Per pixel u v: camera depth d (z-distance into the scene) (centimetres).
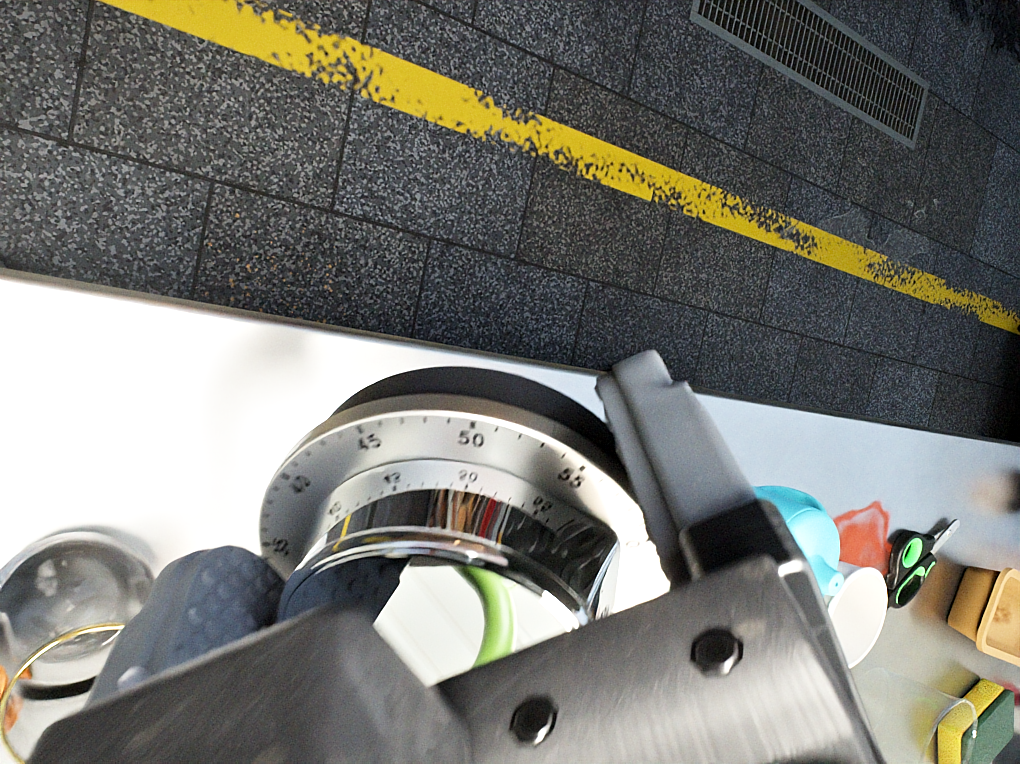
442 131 144.2
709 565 8.2
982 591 74.5
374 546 11.9
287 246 131.6
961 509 74.5
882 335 239.1
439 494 12.6
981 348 276.5
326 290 136.8
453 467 13.0
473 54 145.1
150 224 119.2
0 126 106.7
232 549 14.1
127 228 117.6
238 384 33.7
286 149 128.8
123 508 31.9
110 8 111.6
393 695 6.0
